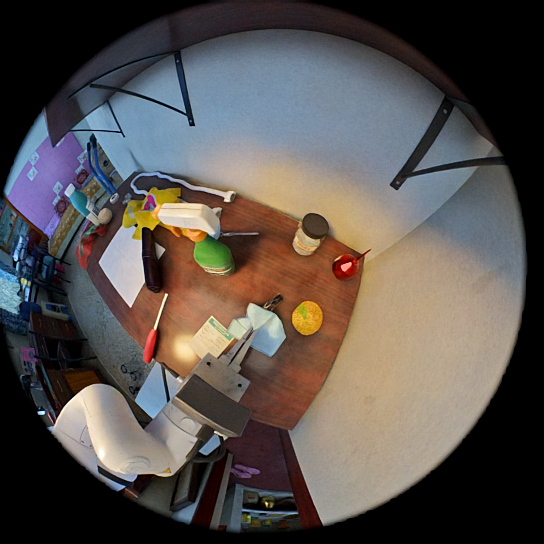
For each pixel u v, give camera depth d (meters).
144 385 0.367
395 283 0.267
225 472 0.371
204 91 0.177
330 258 0.402
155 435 0.075
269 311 0.318
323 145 0.225
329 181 0.294
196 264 0.388
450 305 0.098
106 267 0.375
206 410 0.084
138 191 0.483
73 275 1.103
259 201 0.478
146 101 0.192
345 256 0.355
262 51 0.076
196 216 0.176
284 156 0.292
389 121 0.109
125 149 0.440
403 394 0.103
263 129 0.246
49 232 0.886
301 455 0.162
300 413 0.256
